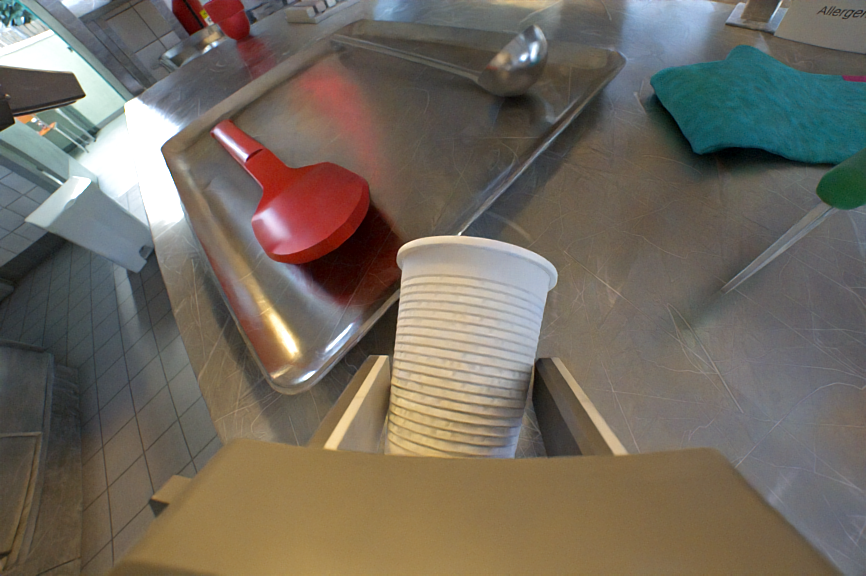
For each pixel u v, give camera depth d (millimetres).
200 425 1046
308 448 50
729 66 187
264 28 684
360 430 79
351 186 202
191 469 954
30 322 1664
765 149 163
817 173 158
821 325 115
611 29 310
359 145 268
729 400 110
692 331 130
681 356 125
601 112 230
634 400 120
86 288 1718
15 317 1738
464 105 269
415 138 255
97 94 3764
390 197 220
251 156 247
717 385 115
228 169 300
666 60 256
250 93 398
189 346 185
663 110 218
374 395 94
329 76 380
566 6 369
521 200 196
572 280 158
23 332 1621
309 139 295
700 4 314
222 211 259
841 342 110
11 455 866
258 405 153
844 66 206
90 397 1219
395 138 262
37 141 2176
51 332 1554
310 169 242
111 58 602
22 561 745
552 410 86
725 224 155
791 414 101
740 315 128
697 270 145
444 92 290
